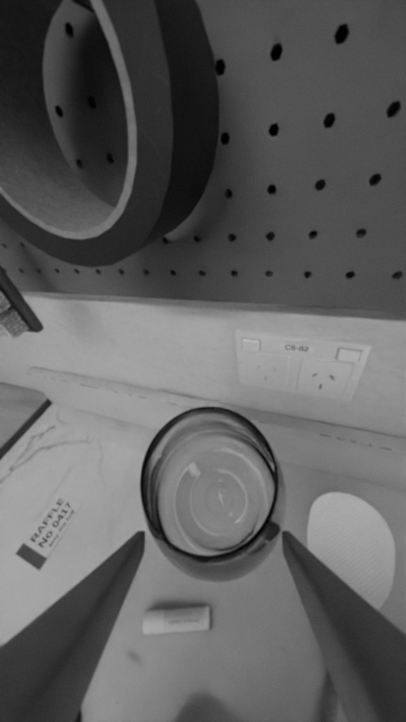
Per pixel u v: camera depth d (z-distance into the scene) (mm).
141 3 62
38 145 126
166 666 229
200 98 88
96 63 125
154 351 308
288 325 219
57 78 135
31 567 299
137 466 374
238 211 150
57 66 131
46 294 300
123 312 278
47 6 100
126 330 298
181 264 188
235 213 152
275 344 228
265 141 125
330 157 121
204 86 90
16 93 112
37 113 123
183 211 119
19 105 115
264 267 169
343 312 195
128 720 211
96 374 398
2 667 57
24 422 471
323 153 121
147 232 99
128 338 307
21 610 271
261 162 131
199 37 86
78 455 402
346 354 207
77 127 148
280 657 224
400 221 129
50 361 420
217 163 137
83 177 167
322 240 146
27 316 229
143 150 82
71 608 74
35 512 346
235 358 270
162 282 205
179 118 78
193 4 85
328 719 187
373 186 123
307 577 88
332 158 121
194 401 340
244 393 307
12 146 115
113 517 327
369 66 99
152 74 70
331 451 295
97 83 131
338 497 294
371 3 90
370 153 116
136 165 86
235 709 207
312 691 209
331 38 98
